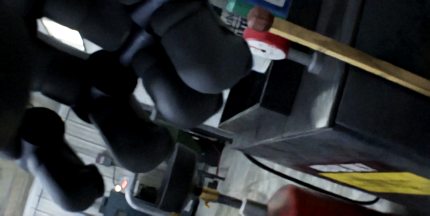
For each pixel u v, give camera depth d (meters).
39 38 0.107
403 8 0.903
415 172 0.997
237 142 1.587
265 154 1.510
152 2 0.089
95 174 0.115
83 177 0.110
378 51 0.881
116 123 0.110
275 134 1.163
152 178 8.968
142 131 0.110
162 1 0.088
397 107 0.874
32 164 0.112
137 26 0.101
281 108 1.100
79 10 0.097
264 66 1.174
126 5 0.093
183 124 0.105
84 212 8.683
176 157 1.859
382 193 1.566
